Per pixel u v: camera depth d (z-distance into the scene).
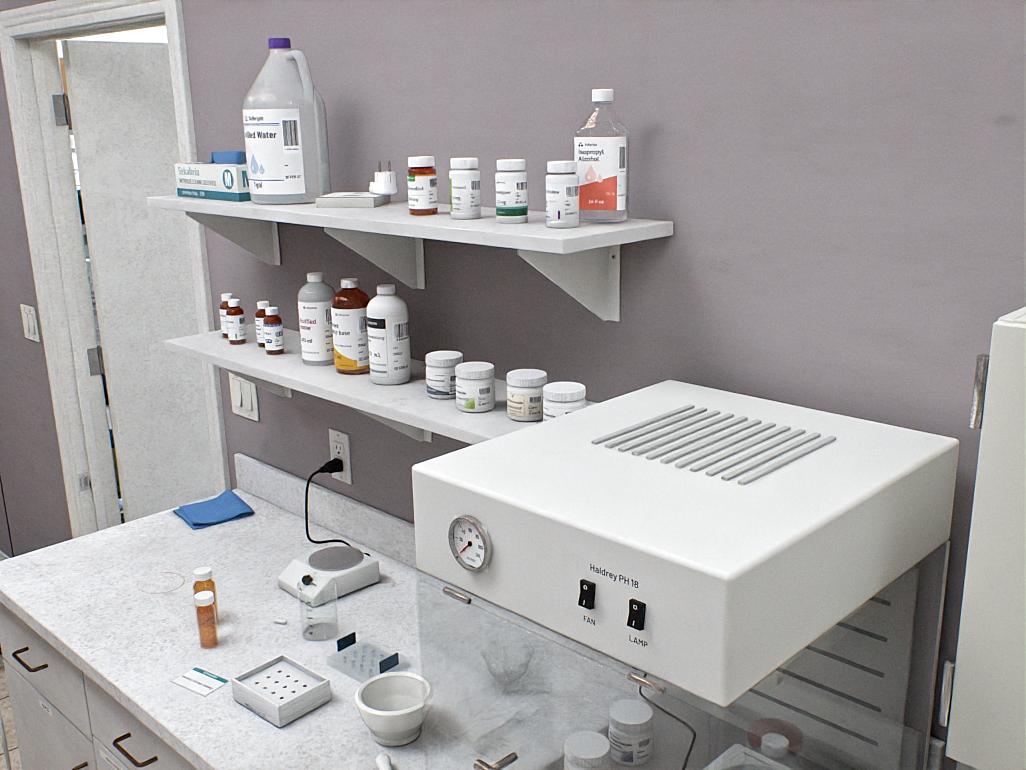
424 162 1.597
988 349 1.197
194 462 3.574
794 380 1.388
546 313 1.689
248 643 1.798
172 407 3.476
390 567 2.084
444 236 1.465
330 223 1.653
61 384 3.249
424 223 1.510
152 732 1.663
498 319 1.774
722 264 1.430
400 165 1.872
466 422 1.559
